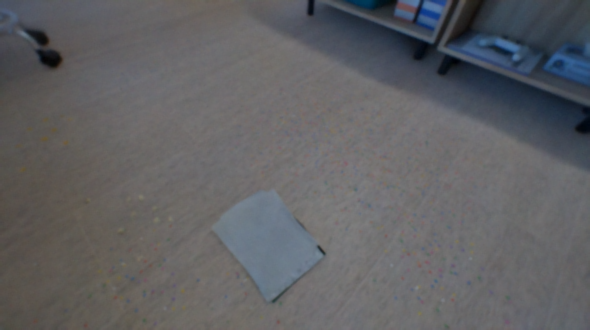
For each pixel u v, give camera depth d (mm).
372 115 882
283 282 517
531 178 723
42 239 572
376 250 576
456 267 558
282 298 508
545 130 857
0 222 595
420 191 684
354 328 480
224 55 1116
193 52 1125
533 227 625
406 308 504
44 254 551
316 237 592
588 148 807
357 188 684
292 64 1085
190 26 1291
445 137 822
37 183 666
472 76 1063
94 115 840
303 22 1364
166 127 814
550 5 866
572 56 818
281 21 1364
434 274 547
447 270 553
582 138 836
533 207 662
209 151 754
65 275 525
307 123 844
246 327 476
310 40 1232
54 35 1182
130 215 615
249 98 924
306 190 675
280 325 479
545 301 520
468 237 603
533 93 994
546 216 646
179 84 967
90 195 647
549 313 507
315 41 1227
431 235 604
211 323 478
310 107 901
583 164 763
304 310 496
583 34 850
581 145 815
